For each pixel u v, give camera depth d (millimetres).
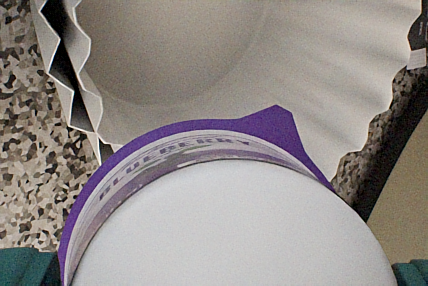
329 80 305
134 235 127
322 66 307
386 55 296
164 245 127
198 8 306
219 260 128
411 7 290
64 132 312
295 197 128
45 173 312
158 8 296
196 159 137
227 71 320
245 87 315
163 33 300
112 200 144
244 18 319
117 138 236
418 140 394
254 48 322
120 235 126
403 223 382
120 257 126
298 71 310
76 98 270
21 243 314
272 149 177
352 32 302
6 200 306
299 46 311
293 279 128
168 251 127
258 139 188
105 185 177
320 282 129
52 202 317
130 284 126
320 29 310
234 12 315
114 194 149
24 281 135
